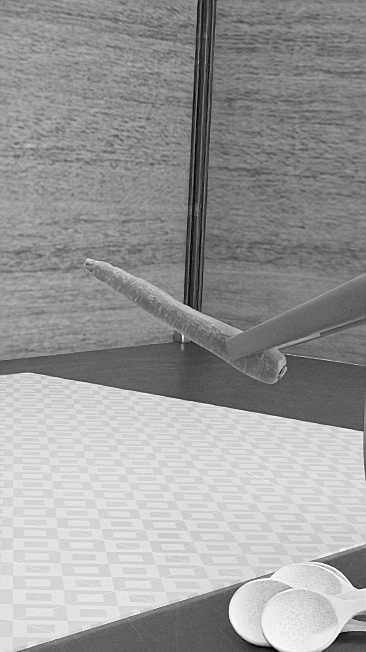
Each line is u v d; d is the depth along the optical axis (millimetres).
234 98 2260
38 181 2057
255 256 2254
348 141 2145
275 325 1145
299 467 1440
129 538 1156
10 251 2032
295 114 2196
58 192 2088
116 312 2205
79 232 2128
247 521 1225
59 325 2118
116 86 2153
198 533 1180
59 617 959
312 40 2171
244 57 2245
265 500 1300
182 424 1629
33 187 2051
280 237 2225
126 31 2157
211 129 2289
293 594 932
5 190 2013
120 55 2153
